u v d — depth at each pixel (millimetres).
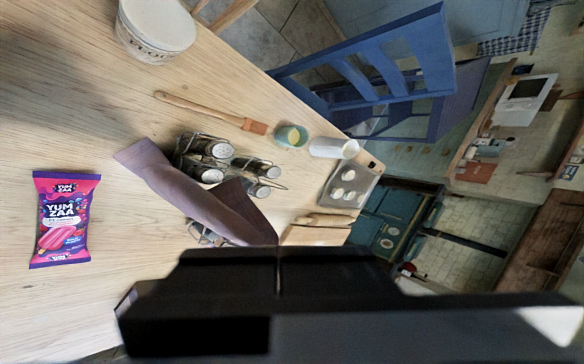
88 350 365
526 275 1519
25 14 198
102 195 293
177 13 208
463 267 2028
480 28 1138
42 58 215
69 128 247
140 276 376
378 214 2108
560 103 1773
